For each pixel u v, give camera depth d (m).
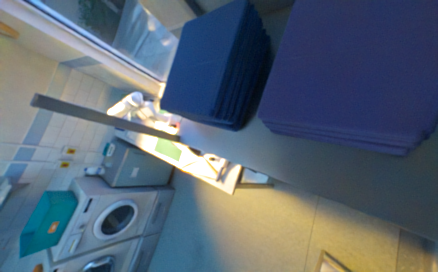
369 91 0.203
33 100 0.295
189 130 0.507
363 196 0.249
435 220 0.216
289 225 1.624
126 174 2.163
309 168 0.292
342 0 0.249
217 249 2.000
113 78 1.811
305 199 1.596
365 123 0.197
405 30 0.203
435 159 0.226
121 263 2.283
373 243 1.316
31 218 1.875
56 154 2.060
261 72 0.402
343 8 0.246
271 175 0.327
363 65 0.213
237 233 1.901
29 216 2.043
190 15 0.494
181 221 2.434
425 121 0.176
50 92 1.932
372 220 1.339
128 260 2.351
